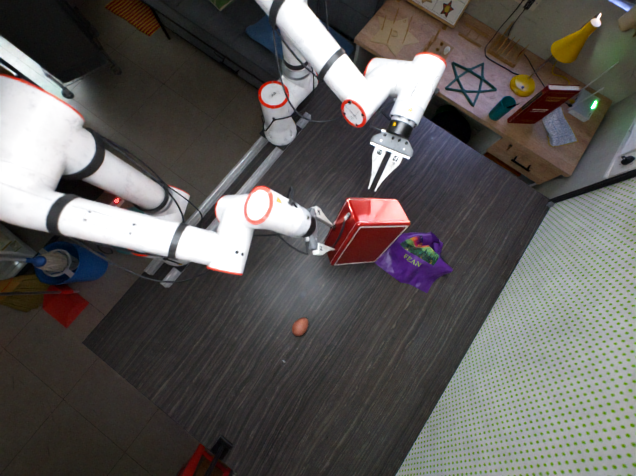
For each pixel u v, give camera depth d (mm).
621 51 1235
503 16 1392
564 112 1371
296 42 556
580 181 1259
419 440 902
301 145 1113
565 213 992
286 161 1097
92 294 1824
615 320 609
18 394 1695
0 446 1638
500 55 1413
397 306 1004
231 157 2049
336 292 1005
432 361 971
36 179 411
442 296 1017
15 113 386
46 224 406
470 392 843
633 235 703
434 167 1116
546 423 598
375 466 902
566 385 612
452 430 810
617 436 483
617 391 524
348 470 896
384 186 1092
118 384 1726
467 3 1335
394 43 1405
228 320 972
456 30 1443
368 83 586
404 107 573
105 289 1833
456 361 974
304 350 962
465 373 915
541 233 1040
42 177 419
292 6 516
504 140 1398
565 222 961
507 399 717
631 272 647
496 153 1497
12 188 387
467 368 922
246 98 2148
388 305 1003
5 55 2141
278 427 913
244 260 532
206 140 2067
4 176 380
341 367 956
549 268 887
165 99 2120
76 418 1682
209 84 2160
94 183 560
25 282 1609
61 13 1645
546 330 748
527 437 613
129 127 2064
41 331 1769
